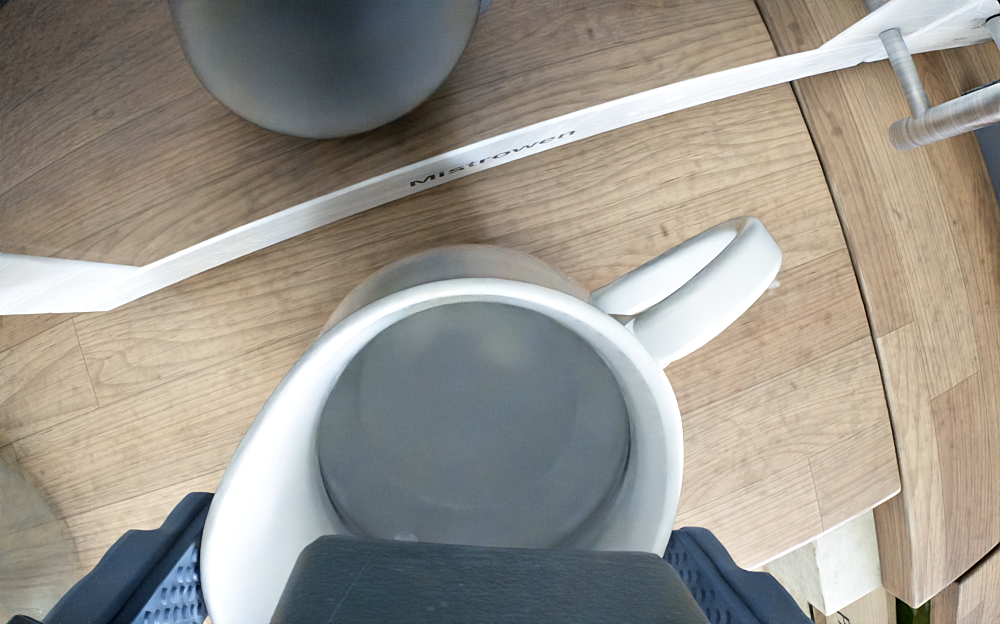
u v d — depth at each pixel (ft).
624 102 0.699
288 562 0.435
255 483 0.411
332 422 0.820
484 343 0.868
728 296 0.451
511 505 0.867
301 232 0.813
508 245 0.891
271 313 0.874
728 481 0.915
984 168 0.936
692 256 0.610
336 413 0.830
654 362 0.444
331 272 0.878
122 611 0.281
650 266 0.664
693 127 0.902
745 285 0.453
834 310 0.920
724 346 0.911
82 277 0.573
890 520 1.001
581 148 0.894
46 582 0.858
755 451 0.917
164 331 0.866
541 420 0.874
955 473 0.942
